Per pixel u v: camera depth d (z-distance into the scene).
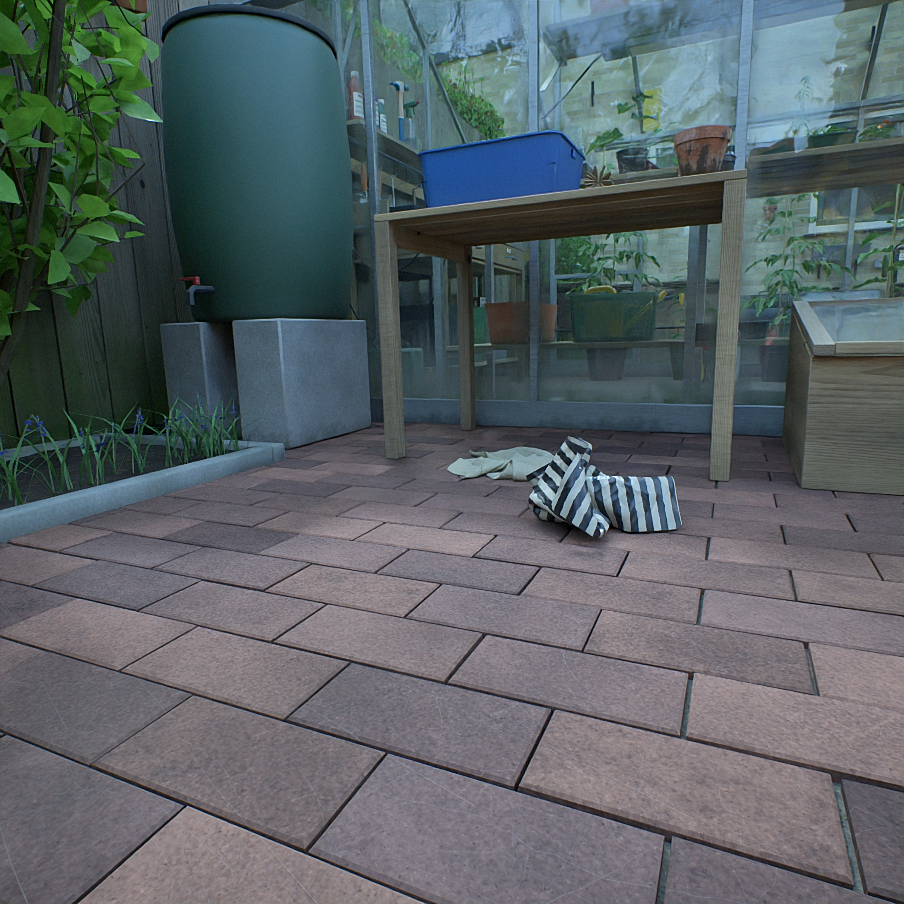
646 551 0.901
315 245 1.832
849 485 1.184
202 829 0.409
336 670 0.602
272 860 0.384
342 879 0.369
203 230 1.762
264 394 1.799
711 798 0.424
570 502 0.935
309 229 1.808
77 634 0.689
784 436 1.655
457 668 0.612
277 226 1.758
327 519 1.104
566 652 0.623
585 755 0.470
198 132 1.702
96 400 1.960
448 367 2.900
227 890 0.364
